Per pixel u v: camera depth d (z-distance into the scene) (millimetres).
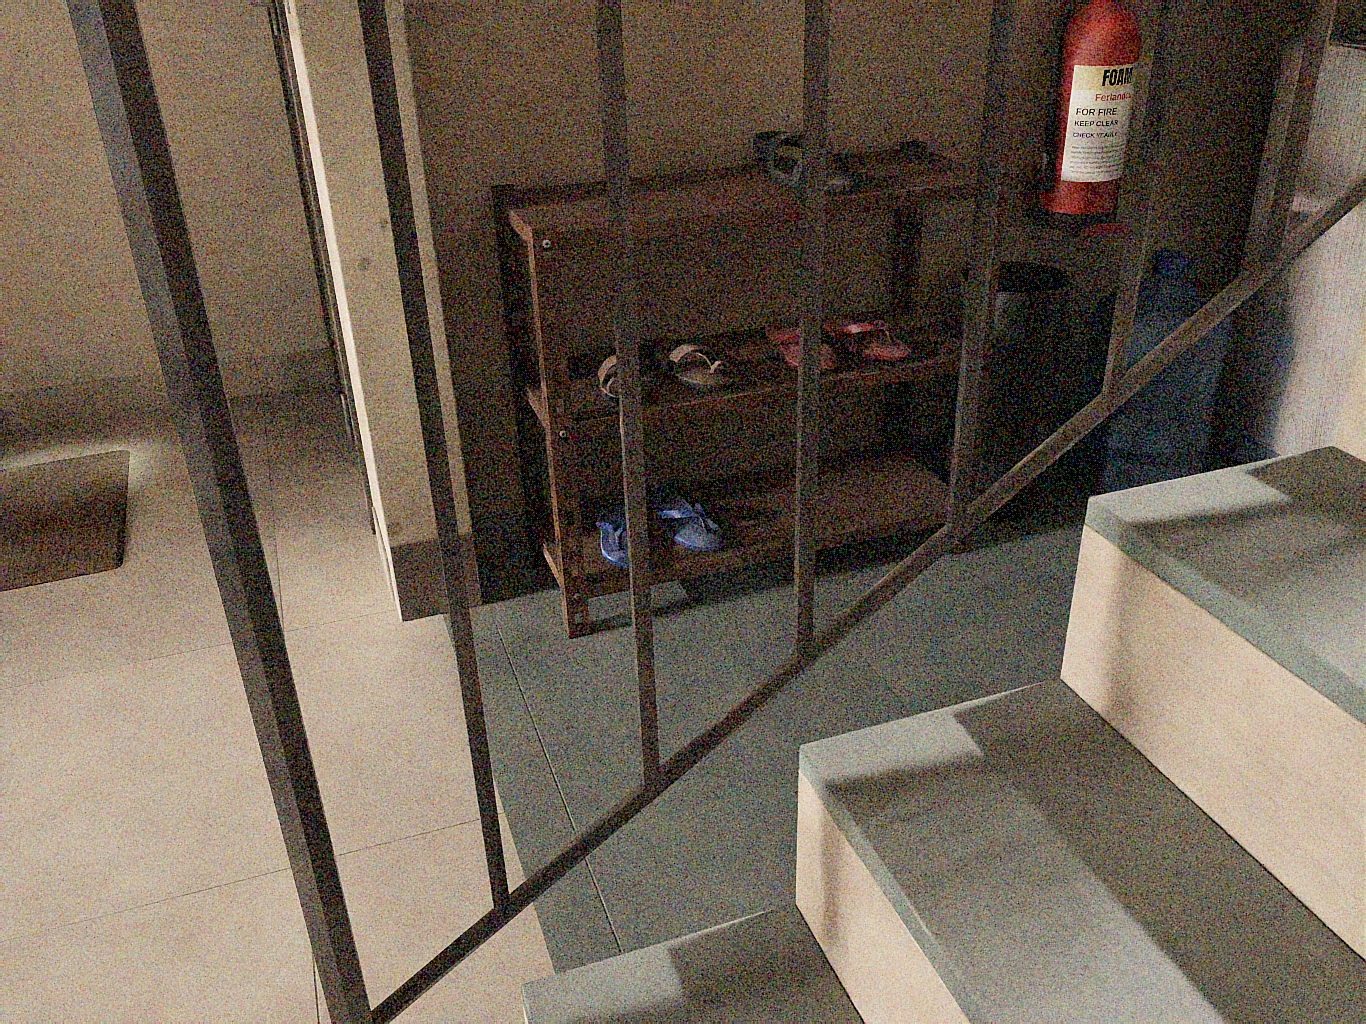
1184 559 849
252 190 2858
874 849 849
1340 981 737
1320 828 767
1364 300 2158
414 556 2050
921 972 804
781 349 2090
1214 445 2617
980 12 2109
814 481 788
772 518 2192
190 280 595
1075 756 931
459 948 870
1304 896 792
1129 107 2105
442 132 1894
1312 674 749
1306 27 2354
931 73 2130
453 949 871
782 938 1004
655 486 2323
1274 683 782
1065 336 2500
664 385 1982
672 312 2170
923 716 981
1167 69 735
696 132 2034
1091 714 977
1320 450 998
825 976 968
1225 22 2287
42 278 2791
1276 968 747
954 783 908
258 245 2919
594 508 2249
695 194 1888
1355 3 2368
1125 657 931
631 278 679
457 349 2065
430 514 2024
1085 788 899
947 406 2478
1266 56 2354
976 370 789
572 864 866
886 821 874
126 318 2893
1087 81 2063
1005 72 698
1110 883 814
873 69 2090
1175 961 755
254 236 2907
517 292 2037
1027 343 2167
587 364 2080
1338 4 2355
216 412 628
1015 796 893
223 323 2975
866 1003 917
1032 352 2177
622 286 679
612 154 643
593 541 2137
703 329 2207
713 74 1998
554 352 2128
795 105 2071
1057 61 2071
